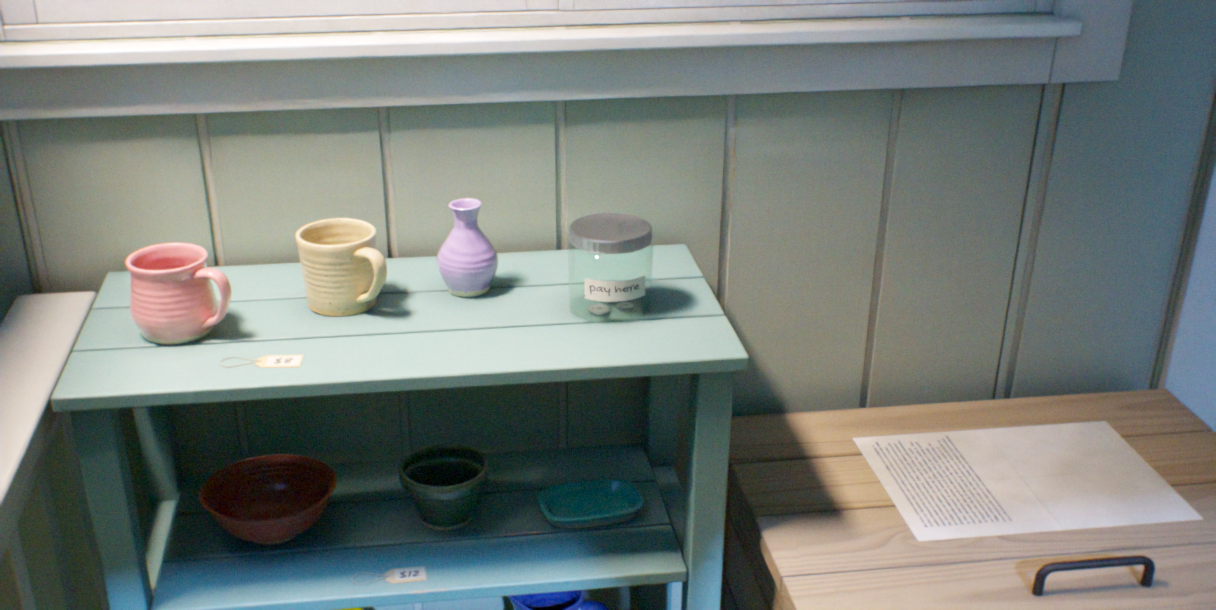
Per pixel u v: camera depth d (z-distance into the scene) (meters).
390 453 1.805
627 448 1.802
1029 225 1.777
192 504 1.676
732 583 1.831
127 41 1.514
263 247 1.647
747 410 1.850
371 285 1.511
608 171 1.663
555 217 1.681
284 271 1.622
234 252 1.645
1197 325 1.869
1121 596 1.448
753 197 1.705
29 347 1.480
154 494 1.712
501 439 1.818
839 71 1.629
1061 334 1.862
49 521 1.455
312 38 1.531
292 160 1.602
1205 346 1.887
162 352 1.423
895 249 1.766
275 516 1.633
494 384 1.392
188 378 1.370
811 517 1.585
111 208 1.600
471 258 1.522
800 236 1.739
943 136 1.702
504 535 1.619
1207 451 1.724
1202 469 1.684
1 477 1.236
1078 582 1.470
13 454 1.274
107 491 1.402
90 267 1.629
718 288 1.763
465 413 1.792
